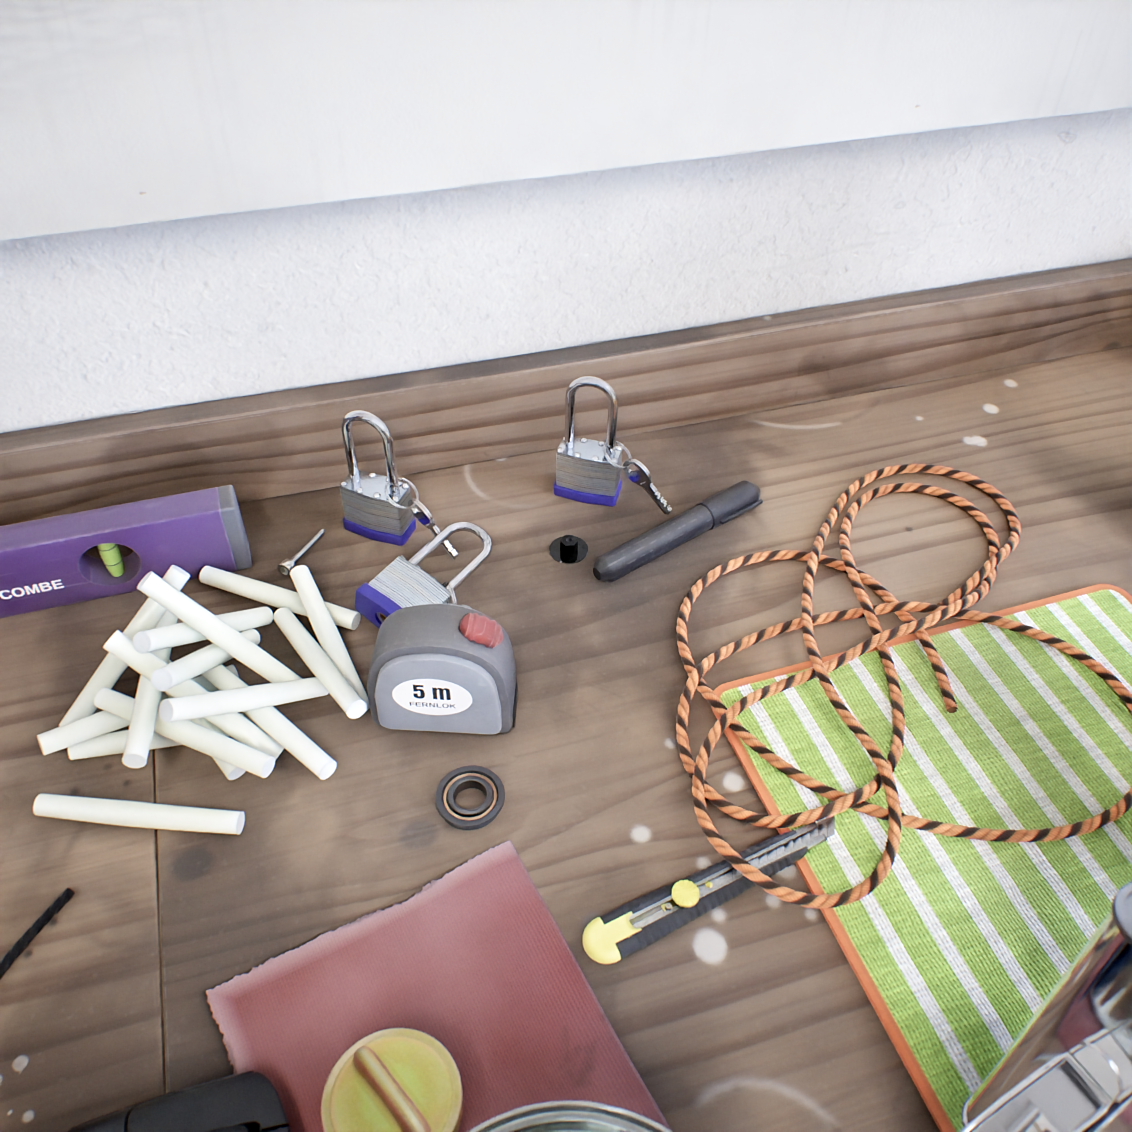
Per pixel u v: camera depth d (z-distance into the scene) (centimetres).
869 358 76.1
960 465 72.7
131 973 46.8
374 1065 39.0
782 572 65.1
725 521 66.9
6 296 57.4
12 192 50.7
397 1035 41.1
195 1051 44.5
